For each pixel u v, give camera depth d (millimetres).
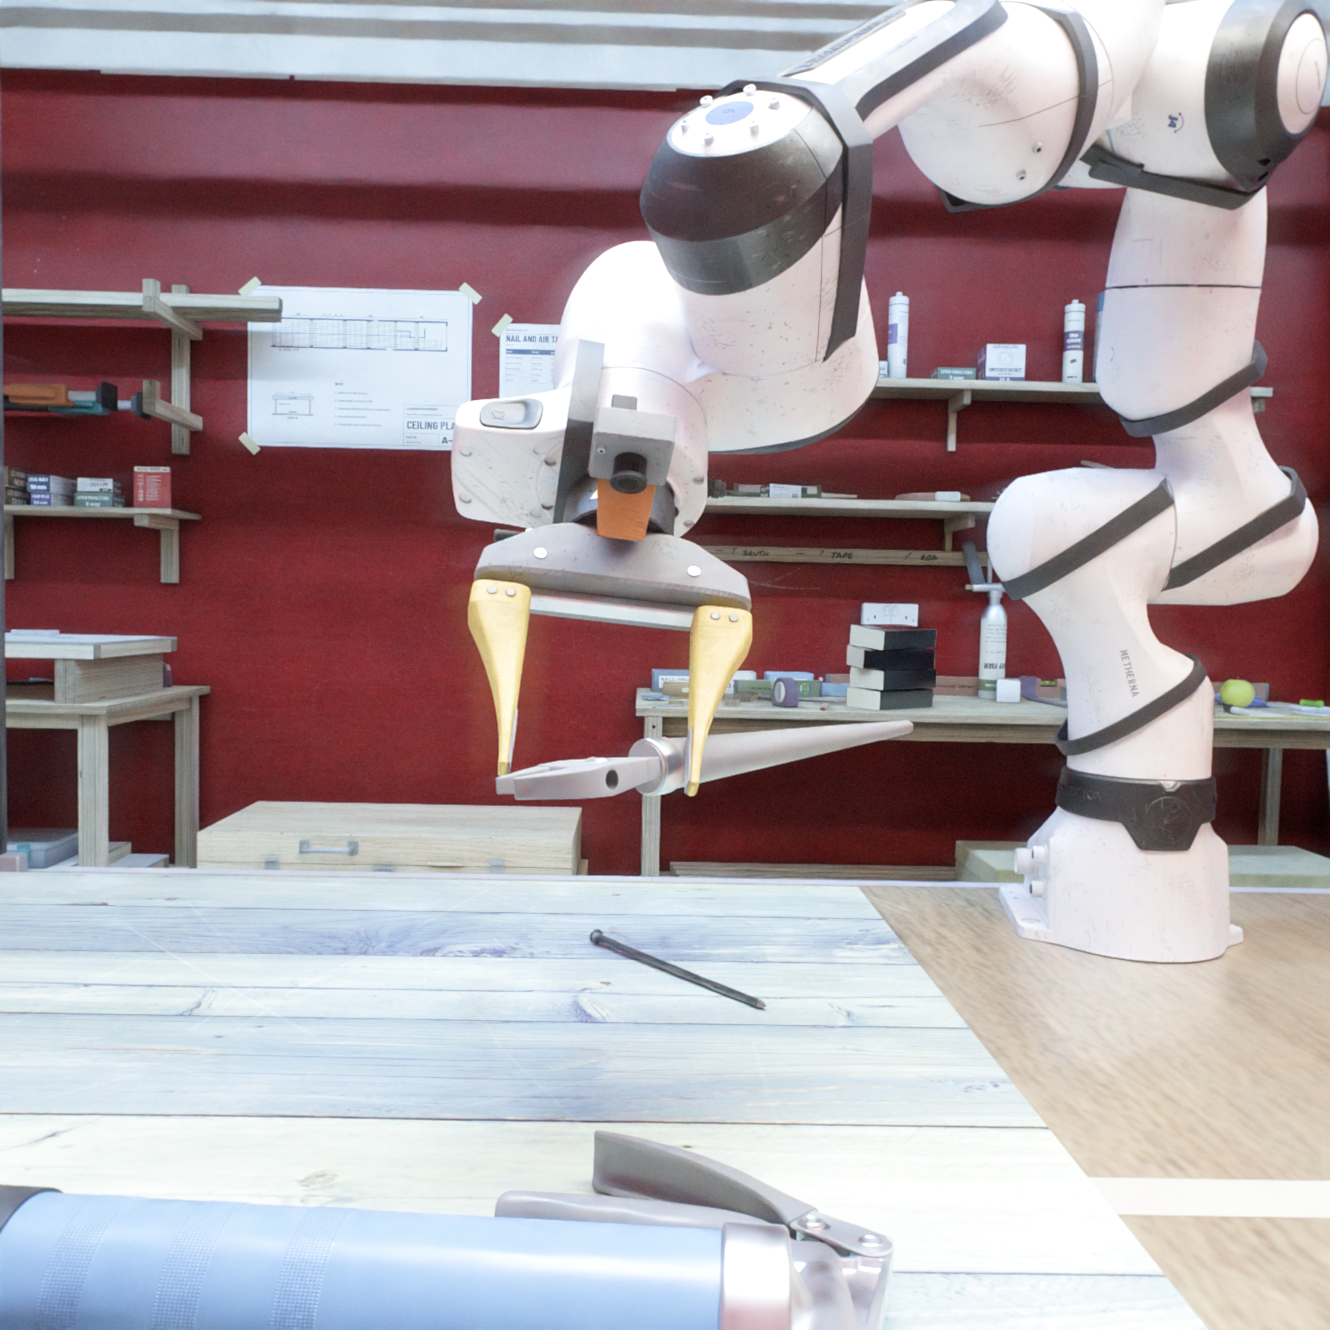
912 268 3069
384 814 2892
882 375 2963
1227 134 732
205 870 1130
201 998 752
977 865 2702
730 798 3140
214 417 3062
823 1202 511
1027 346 3085
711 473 3091
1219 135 735
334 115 3023
